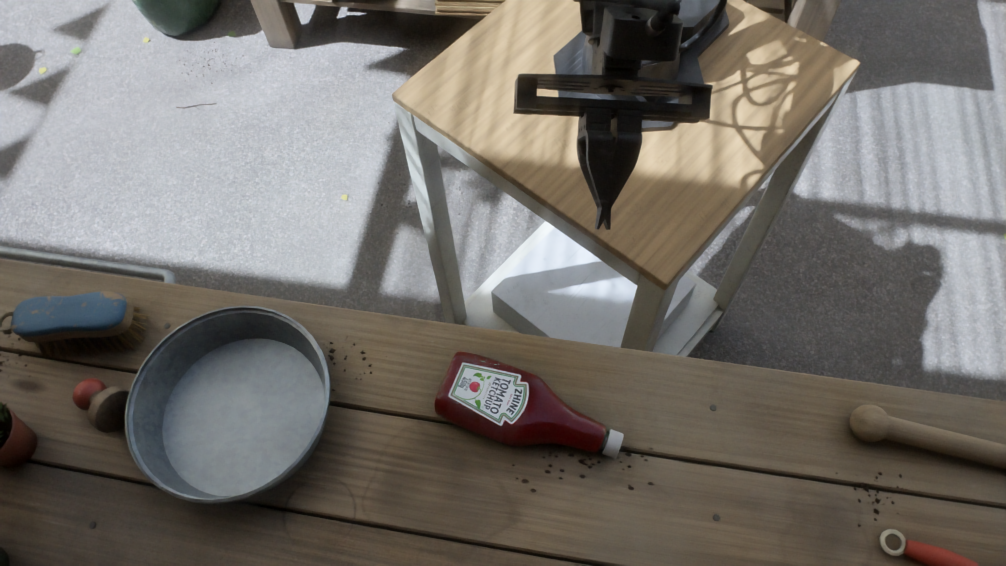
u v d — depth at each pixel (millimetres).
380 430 845
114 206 2067
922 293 1845
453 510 800
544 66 1055
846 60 1040
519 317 1601
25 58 2358
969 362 1755
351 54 2301
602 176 565
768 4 2056
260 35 2357
